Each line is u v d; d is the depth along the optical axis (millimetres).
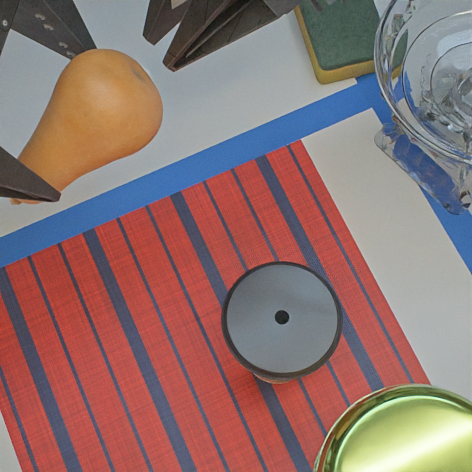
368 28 761
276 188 746
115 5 812
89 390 693
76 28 533
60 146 533
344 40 758
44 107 779
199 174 754
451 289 716
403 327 706
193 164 757
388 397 610
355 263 723
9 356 703
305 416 682
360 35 759
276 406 685
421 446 597
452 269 722
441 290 716
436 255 726
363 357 697
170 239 733
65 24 521
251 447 676
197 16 481
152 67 790
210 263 725
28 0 502
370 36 759
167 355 701
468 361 696
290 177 749
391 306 712
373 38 758
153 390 692
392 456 595
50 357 702
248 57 791
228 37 514
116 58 526
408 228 734
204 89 782
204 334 706
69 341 706
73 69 522
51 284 722
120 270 725
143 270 724
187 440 678
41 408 689
